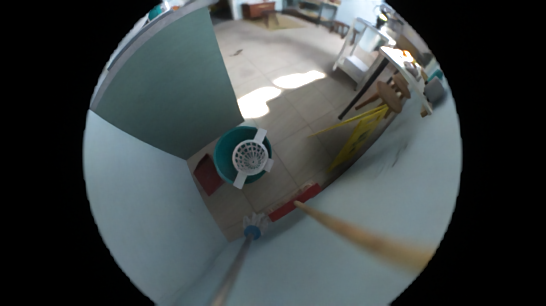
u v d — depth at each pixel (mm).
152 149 527
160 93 351
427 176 127
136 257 119
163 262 215
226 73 506
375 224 186
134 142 376
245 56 1215
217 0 149
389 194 229
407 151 293
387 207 197
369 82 536
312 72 1147
